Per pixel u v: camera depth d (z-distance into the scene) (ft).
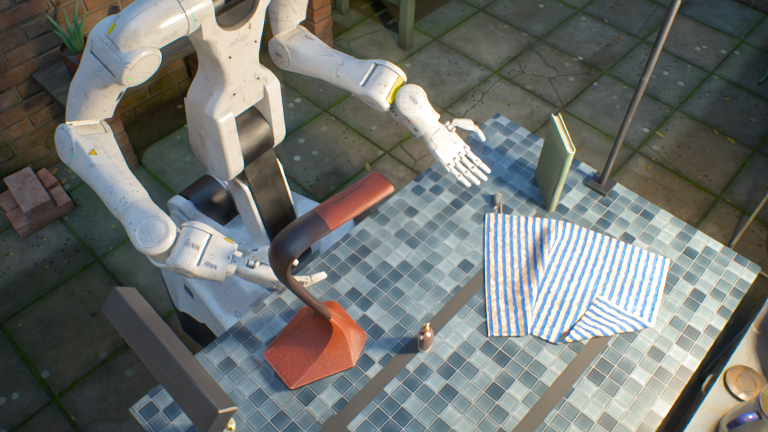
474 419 4.013
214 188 6.645
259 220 5.619
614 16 11.522
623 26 11.322
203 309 6.254
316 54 5.004
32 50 7.726
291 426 3.965
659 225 5.056
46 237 8.084
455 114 9.719
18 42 7.533
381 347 4.328
